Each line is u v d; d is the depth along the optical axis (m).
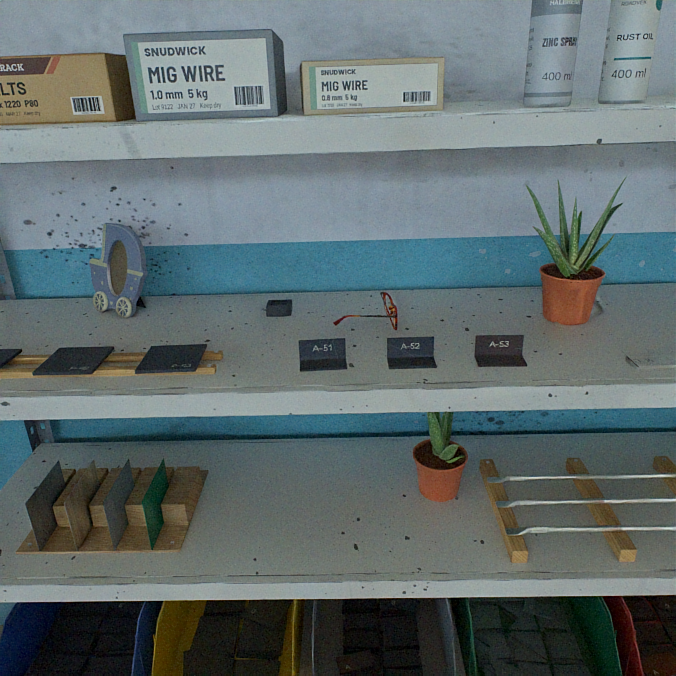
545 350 1.012
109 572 1.100
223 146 0.763
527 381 0.913
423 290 1.328
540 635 1.367
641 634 1.367
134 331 1.153
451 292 1.306
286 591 1.075
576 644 1.342
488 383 0.910
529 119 0.744
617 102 0.837
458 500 1.257
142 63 0.784
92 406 0.924
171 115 0.811
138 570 1.102
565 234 1.100
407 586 1.065
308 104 0.815
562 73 0.791
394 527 1.187
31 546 1.163
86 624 1.424
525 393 0.902
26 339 1.133
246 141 0.761
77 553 1.148
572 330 1.088
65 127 0.759
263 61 0.786
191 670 1.302
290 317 1.196
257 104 0.807
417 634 1.404
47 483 1.181
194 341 1.097
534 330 1.094
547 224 1.058
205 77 0.793
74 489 1.140
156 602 1.374
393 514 1.223
